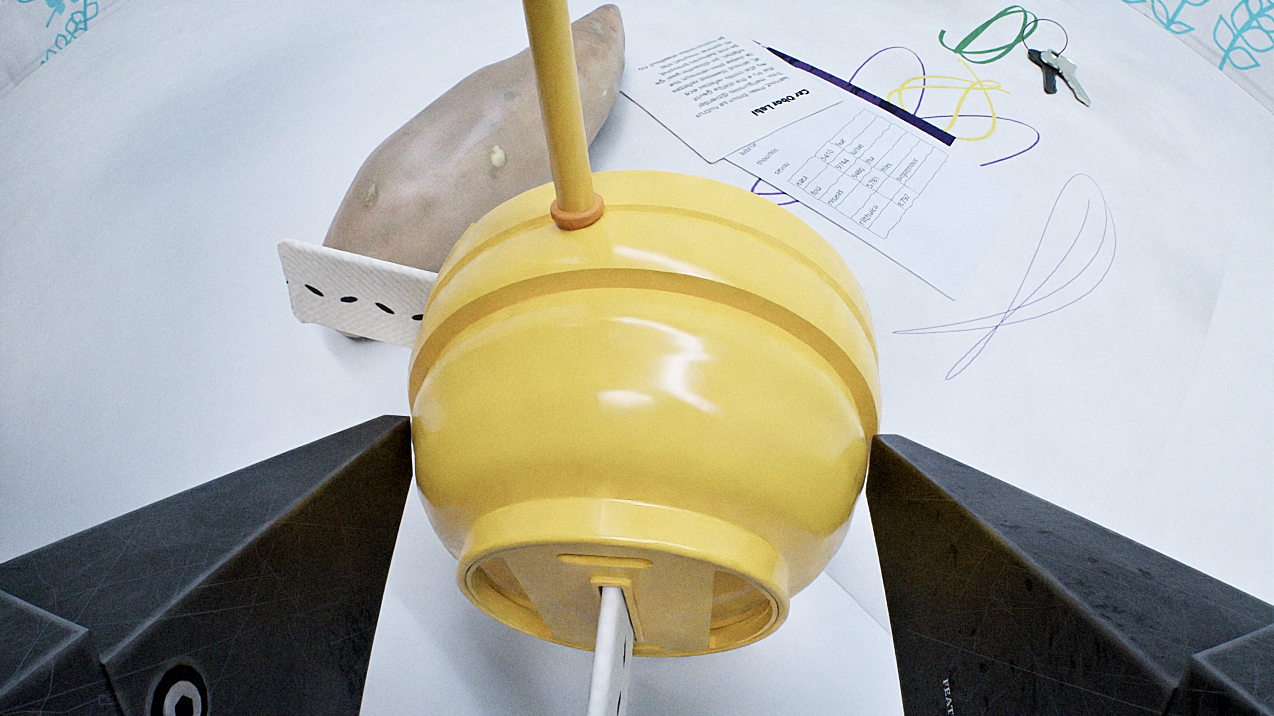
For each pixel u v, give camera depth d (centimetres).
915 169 24.3
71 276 23.3
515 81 19.5
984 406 18.7
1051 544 5.8
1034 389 19.0
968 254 22.0
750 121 25.7
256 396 19.6
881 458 9.9
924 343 20.0
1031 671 5.1
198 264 23.0
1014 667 5.4
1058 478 17.3
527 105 19.4
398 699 14.6
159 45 36.0
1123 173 25.0
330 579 7.1
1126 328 20.2
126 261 23.5
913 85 27.8
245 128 28.0
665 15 31.1
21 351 21.1
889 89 27.6
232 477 6.8
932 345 20.0
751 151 24.8
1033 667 5.1
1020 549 5.8
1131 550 5.5
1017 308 20.7
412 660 15.2
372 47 31.1
